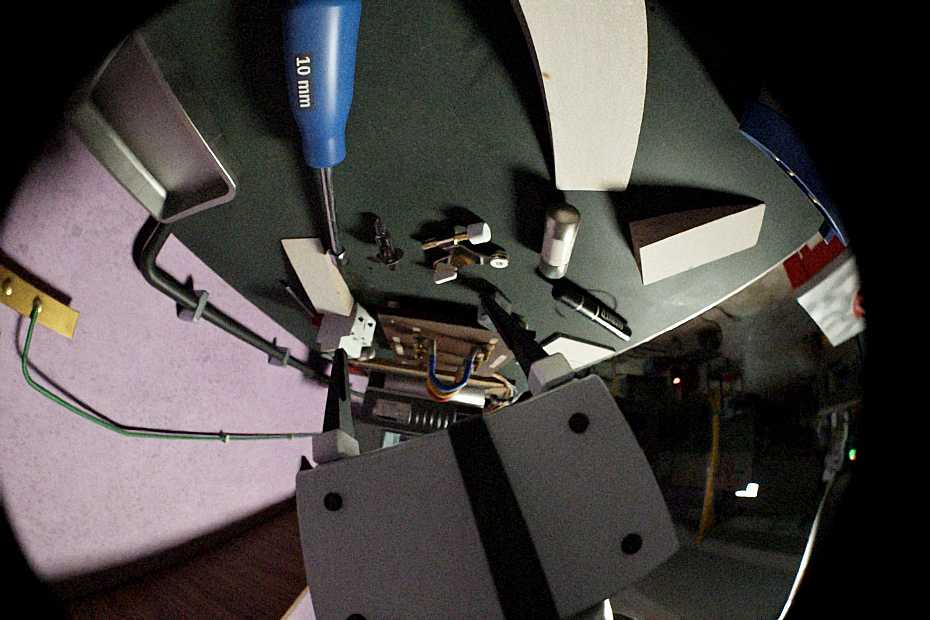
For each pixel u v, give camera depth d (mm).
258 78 51
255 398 435
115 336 132
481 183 124
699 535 1720
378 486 67
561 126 67
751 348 1035
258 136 90
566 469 56
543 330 303
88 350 96
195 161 92
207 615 116
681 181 65
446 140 99
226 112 65
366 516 62
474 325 283
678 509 3922
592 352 321
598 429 59
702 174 51
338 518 63
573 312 244
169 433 222
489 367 430
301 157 112
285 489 569
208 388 303
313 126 73
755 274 74
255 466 438
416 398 622
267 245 208
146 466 173
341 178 131
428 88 69
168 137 61
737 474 2101
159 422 205
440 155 109
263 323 431
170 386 226
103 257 94
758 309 655
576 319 256
